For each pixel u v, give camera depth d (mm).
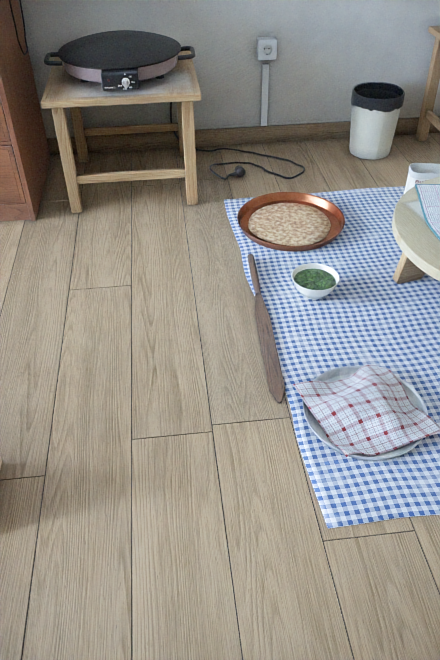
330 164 2552
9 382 1594
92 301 1854
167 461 1395
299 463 1387
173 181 2449
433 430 1423
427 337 1711
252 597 1152
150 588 1167
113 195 2365
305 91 2603
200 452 1413
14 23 1995
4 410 1519
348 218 2212
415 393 1520
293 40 2464
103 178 2200
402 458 1393
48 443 1438
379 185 2405
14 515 1292
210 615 1126
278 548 1228
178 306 1831
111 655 1074
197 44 2431
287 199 2313
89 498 1322
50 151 2634
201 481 1352
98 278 1945
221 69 2504
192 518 1282
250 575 1185
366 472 1364
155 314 1803
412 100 2683
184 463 1390
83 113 2554
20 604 1146
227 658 1069
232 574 1187
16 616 1129
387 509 1292
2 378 1605
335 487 1335
